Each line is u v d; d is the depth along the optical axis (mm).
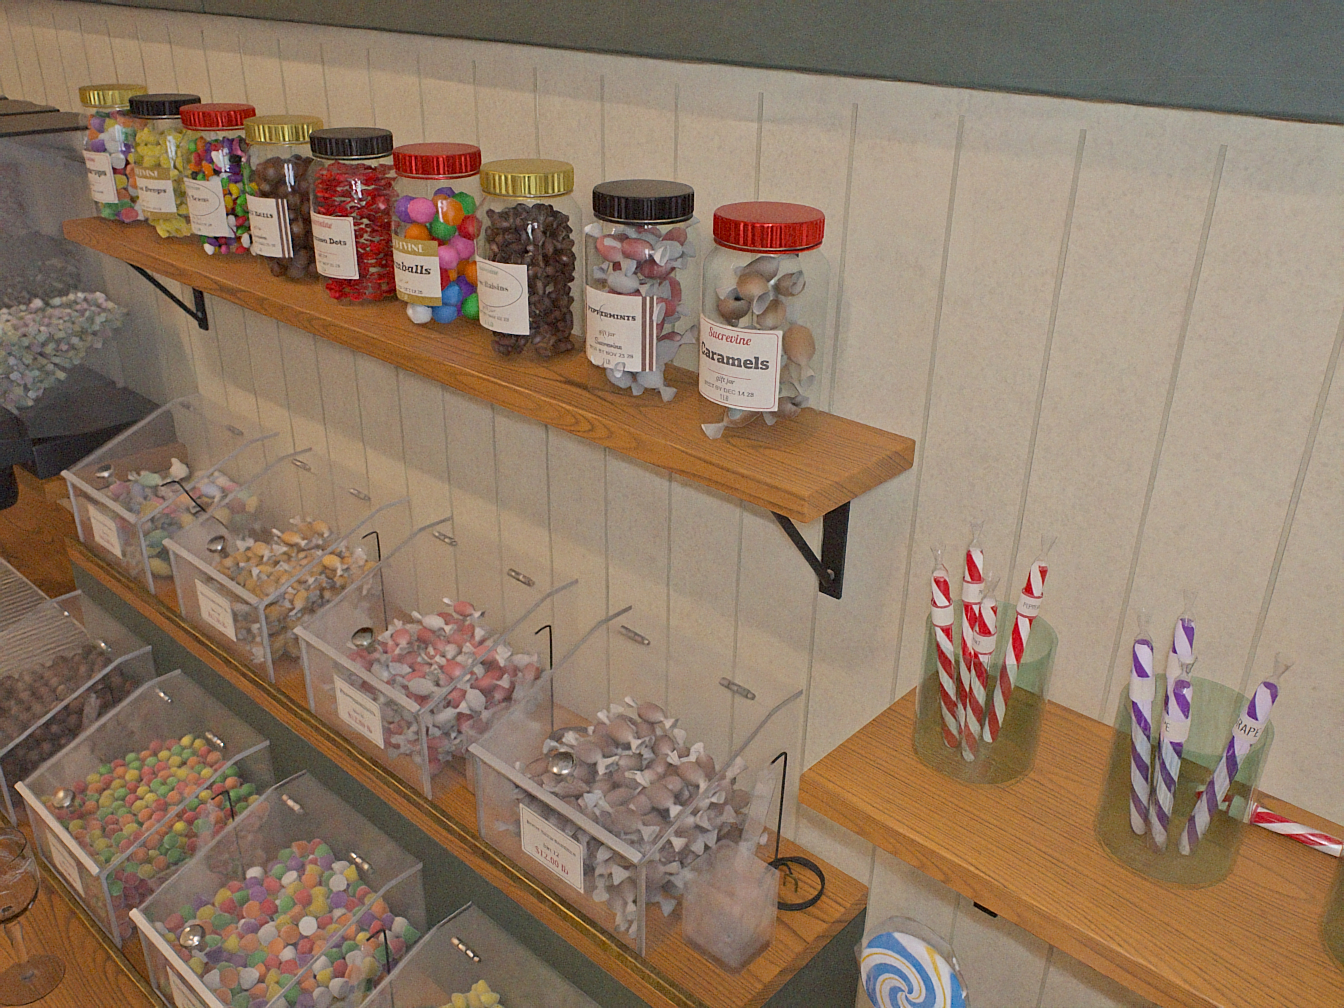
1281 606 689
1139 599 749
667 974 915
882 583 890
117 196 1382
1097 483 744
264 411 1493
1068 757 759
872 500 871
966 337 774
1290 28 562
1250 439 671
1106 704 789
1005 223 731
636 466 1039
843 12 721
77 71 1551
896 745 768
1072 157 689
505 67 993
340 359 1326
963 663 751
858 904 998
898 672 907
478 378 939
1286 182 617
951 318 778
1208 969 602
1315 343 632
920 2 685
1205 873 665
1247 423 669
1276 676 704
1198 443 692
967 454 802
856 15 716
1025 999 924
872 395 841
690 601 1047
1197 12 587
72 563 1556
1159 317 684
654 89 889
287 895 1171
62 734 1409
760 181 849
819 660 961
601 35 861
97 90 1320
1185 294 670
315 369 1372
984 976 946
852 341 838
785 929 959
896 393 826
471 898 1066
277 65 1226
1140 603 750
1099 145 676
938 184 753
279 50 1212
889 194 780
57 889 1273
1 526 2082
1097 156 679
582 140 958
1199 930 626
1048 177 703
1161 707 763
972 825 699
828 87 786
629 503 1062
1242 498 684
